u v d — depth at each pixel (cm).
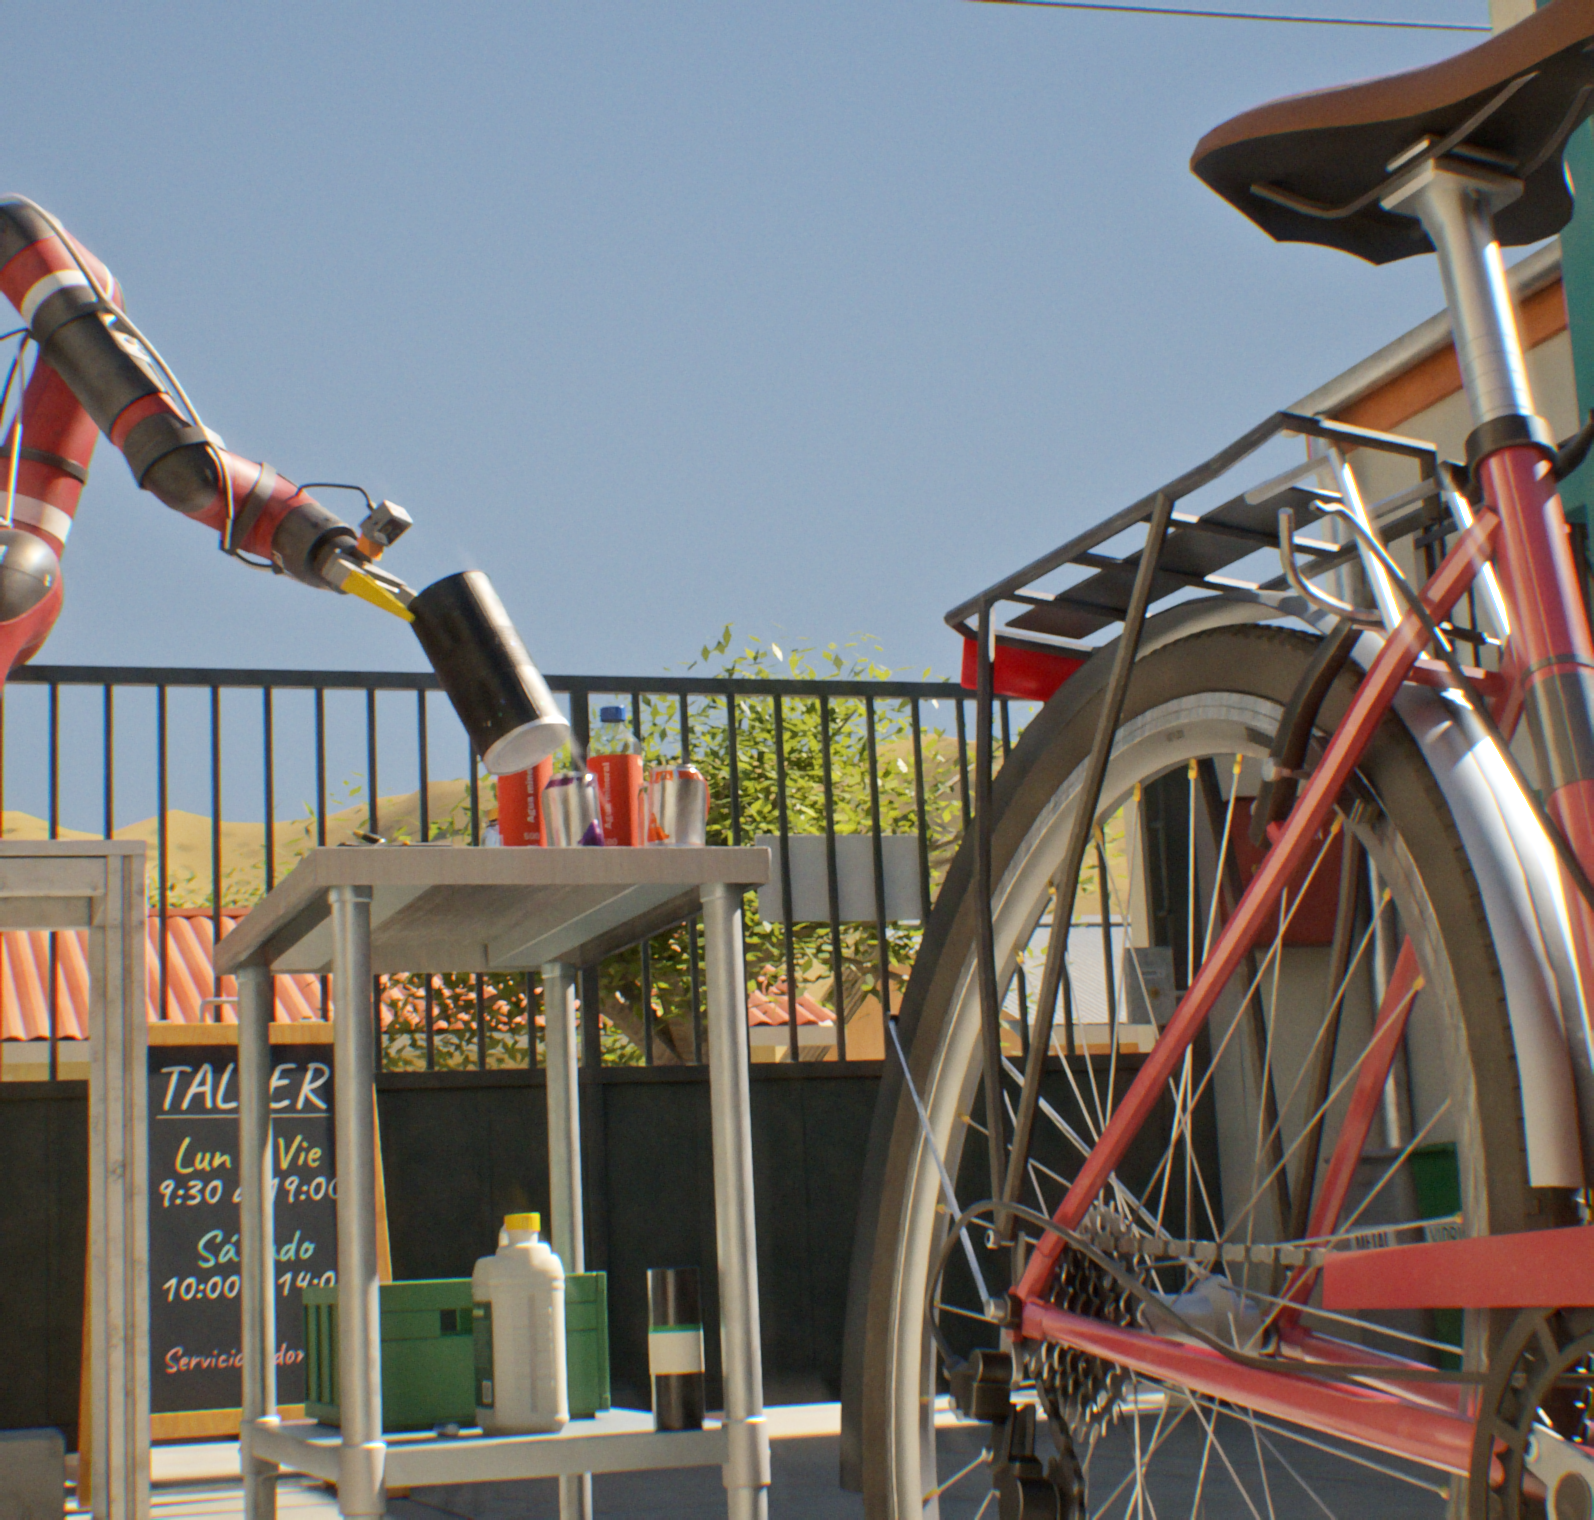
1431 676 123.4
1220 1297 141.3
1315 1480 464.4
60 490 333.9
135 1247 289.0
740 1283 305.1
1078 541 148.8
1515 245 141.8
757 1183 662.8
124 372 313.0
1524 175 129.3
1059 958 139.5
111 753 634.9
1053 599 160.0
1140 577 140.0
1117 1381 136.5
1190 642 145.4
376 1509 288.5
